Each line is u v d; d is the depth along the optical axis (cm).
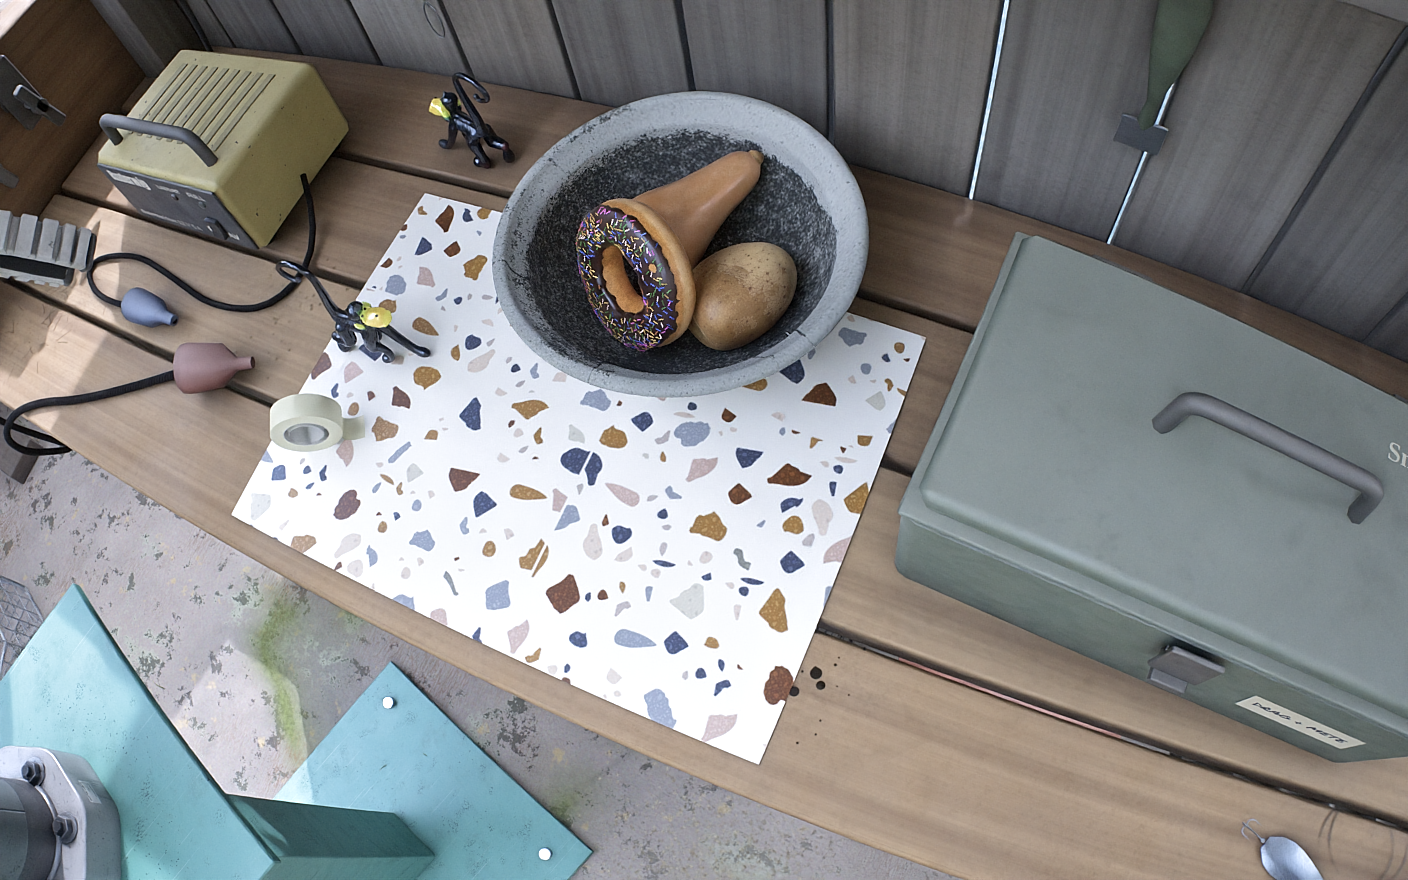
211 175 66.1
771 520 59.9
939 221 67.9
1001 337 48.1
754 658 56.4
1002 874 49.2
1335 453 42.8
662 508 61.1
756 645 56.7
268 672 143.6
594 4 66.0
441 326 69.3
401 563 61.8
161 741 63.7
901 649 55.9
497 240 60.1
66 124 83.6
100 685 66.2
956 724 53.3
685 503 61.1
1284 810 47.5
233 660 145.2
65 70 80.6
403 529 62.8
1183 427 44.7
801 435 62.0
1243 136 50.2
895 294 65.8
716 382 53.7
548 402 65.4
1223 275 62.4
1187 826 48.4
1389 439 42.5
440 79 81.4
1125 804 49.7
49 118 75.1
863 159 70.5
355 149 79.2
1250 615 40.3
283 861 87.0
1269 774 48.9
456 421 65.7
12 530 162.6
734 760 54.1
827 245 61.5
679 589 58.8
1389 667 37.8
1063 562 43.5
